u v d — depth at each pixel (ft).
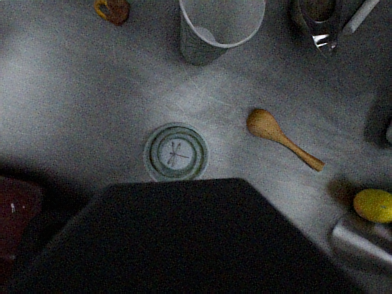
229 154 0.959
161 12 0.789
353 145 1.131
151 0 0.774
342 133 1.099
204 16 0.744
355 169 1.164
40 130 0.758
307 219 1.141
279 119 0.991
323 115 1.050
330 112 1.057
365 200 1.055
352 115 1.094
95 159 0.821
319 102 1.030
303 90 0.997
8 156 0.748
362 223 1.142
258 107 0.954
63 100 0.760
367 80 1.079
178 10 0.802
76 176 0.815
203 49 0.591
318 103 1.030
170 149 0.860
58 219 0.627
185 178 0.878
